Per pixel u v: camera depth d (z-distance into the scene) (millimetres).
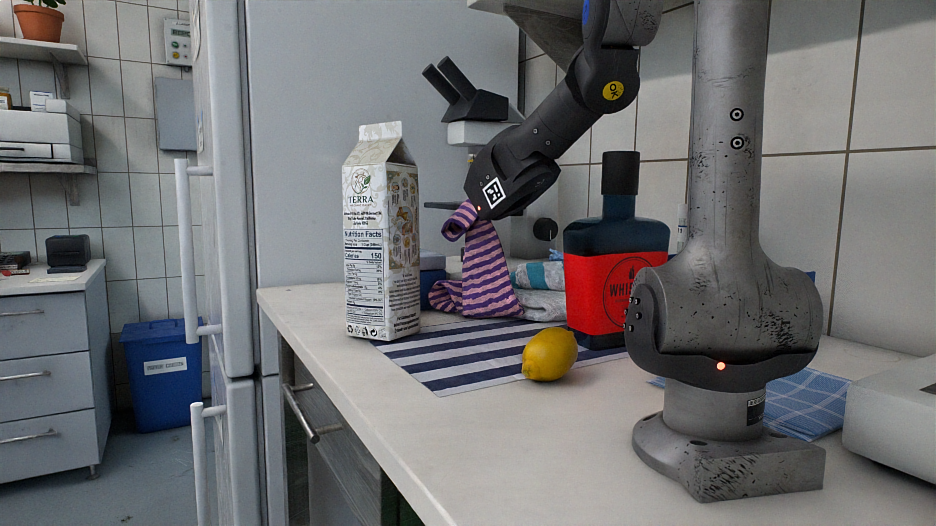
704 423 351
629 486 339
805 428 408
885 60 631
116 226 2436
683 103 880
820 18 691
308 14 985
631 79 585
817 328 340
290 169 1003
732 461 321
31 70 2221
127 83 2391
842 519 307
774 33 743
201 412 1011
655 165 938
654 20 540
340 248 1069
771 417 428
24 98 2221
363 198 627
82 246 2164
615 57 569
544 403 468
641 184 969
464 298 758
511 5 957
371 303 633
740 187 341
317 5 991
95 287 2106
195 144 2494
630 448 389
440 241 1180
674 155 902
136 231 2478
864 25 648
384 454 394
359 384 508
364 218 627
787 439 347
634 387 509
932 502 325
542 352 501
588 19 555
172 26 2412
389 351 608
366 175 624
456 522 300
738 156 340
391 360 579
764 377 345
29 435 1789
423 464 363
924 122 602
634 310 359
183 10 2463
